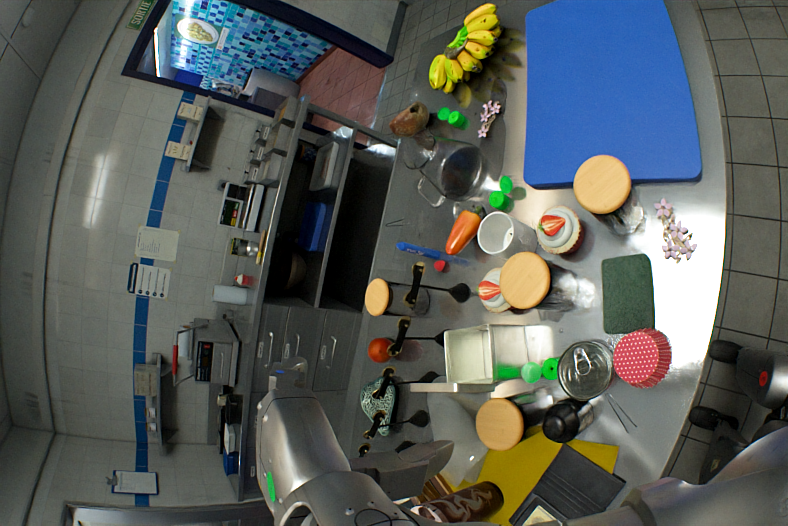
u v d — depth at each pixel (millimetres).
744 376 318
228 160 2041
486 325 399
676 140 276
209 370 1711
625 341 274
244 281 1823
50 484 996
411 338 520
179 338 1860
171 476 1645
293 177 2339
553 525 85
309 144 2367
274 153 1638
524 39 502
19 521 604
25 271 1283
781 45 364
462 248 534
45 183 1285
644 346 253
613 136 352
